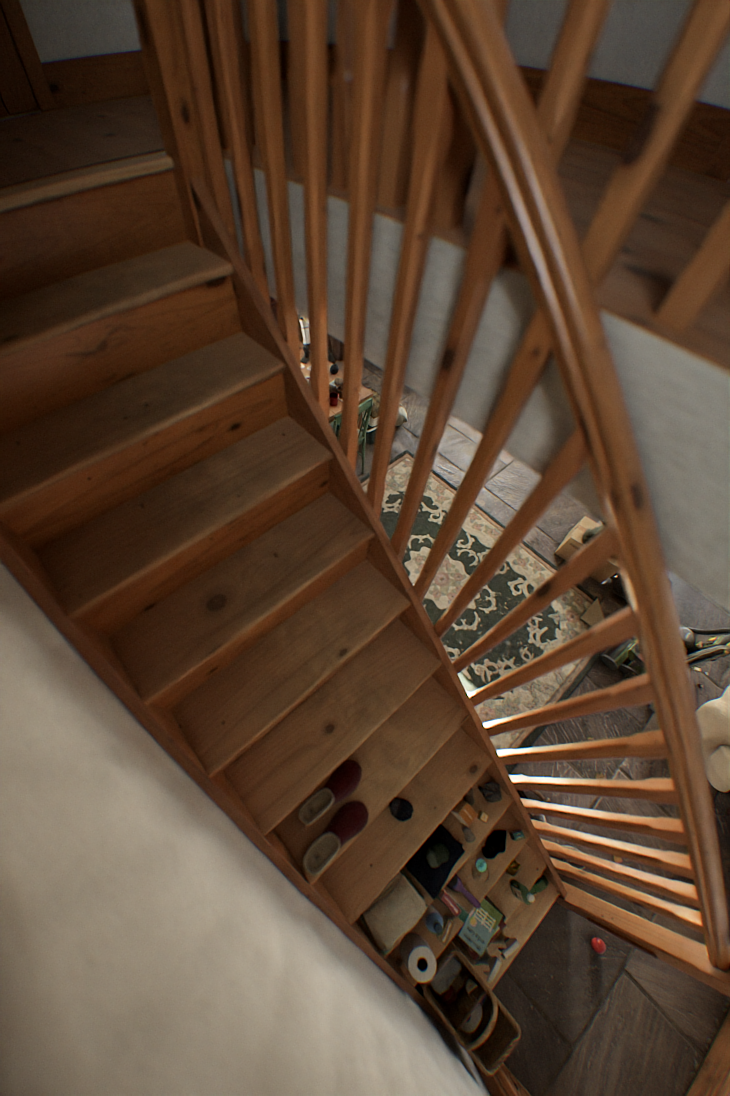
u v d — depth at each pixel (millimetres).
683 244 631
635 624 659
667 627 612
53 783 482
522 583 3047
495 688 1227
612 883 1434
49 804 448
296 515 1241
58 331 805
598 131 1081
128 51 1387
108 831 519
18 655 608
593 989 1793
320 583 1236
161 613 1053
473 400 731
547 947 1892
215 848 812
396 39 490
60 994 293
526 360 551
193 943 510
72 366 887
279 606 1086
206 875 689
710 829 800
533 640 2796
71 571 903
